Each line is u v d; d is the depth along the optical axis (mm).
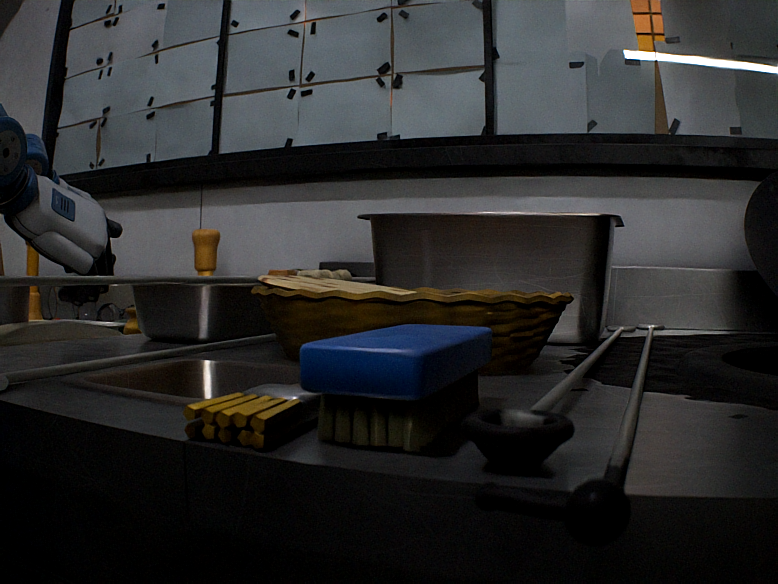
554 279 773
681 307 1041
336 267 1270
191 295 712
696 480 239
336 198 1293
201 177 1366
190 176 1377
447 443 315
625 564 229
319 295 554
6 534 412
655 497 226
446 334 365
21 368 488
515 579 246
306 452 294
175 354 585
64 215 746
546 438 256
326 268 1278
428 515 259
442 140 1208
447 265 820
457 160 1164
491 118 1193
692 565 219
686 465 261
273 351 684
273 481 285
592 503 193
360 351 296
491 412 294
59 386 422
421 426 309
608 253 777
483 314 531
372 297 533
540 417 289
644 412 379
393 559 265
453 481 255
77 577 382
